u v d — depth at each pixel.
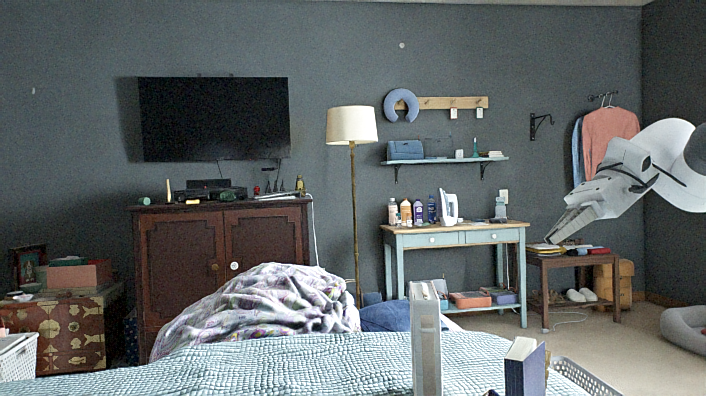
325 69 3.567
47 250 3.283
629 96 4.004
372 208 3.661
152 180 3.383
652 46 3.900
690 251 3.634
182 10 3.383
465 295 3.497
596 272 3.828
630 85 4.002
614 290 3.519
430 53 3.701
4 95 3.212
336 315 1.597
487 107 3.775
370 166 3.648
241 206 2.759
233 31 3.446
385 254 3.622
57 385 1.172
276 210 2.801
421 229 3.279
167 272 2.708
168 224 2.700
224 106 3.347
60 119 3.272
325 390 1.072
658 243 3.922
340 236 3.625
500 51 3.799
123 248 3.365
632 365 2.761
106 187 3.334
